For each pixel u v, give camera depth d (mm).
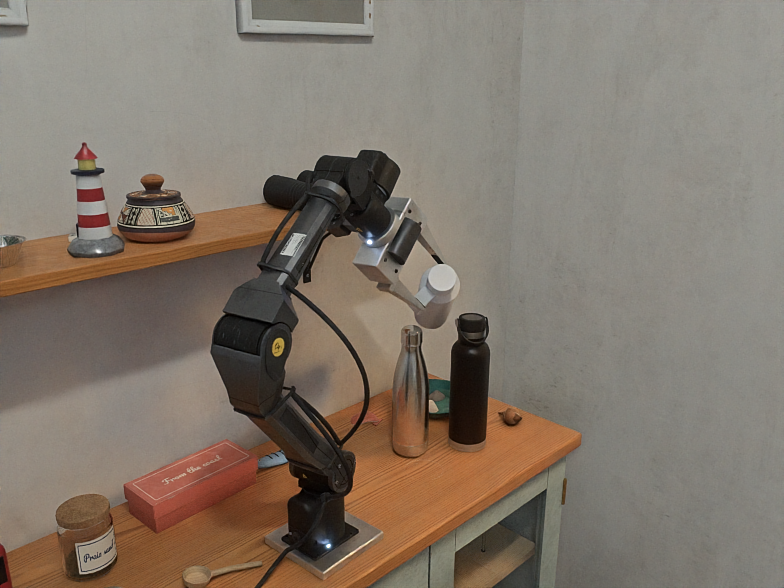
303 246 953
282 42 1298
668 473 1759
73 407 1173
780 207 1455
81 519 1039
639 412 1778
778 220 1462
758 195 1479
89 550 1050
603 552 1946
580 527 1982
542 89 1773
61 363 1143
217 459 1285
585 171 1739
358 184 1026
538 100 1787
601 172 1711
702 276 1596
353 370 1617
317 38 1350
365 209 1067
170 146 1191
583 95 1700
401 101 1538
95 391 1194
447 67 1614
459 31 1616
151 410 1276
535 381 1982
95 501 1079
